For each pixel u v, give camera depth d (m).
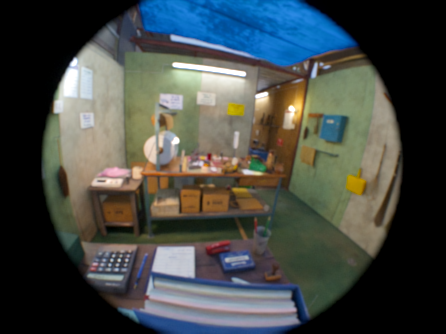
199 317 0.196
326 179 2.398
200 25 2.334
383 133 1.533
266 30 2.069
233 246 0.628
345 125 2.070
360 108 1.827
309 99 2.790
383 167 1.537
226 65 2.494
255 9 1.571
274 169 1.833
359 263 1.458
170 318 0.180
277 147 3.867
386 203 1.443
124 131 2.457
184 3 1.867
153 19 2.370
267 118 4.093
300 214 2.464
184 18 2.233
